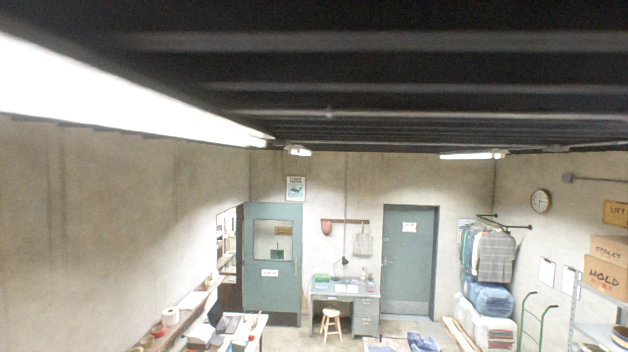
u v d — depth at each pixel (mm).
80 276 1509
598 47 317
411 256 4612
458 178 4324
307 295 4615
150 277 2095
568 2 278
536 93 660
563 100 661
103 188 1645
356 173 4409
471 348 3716
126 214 1834
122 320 1823
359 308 3972
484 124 1059
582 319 2742
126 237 1839
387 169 4376
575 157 2871
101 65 351
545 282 3219
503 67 473
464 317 4027
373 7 289
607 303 2499
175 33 308
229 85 520
